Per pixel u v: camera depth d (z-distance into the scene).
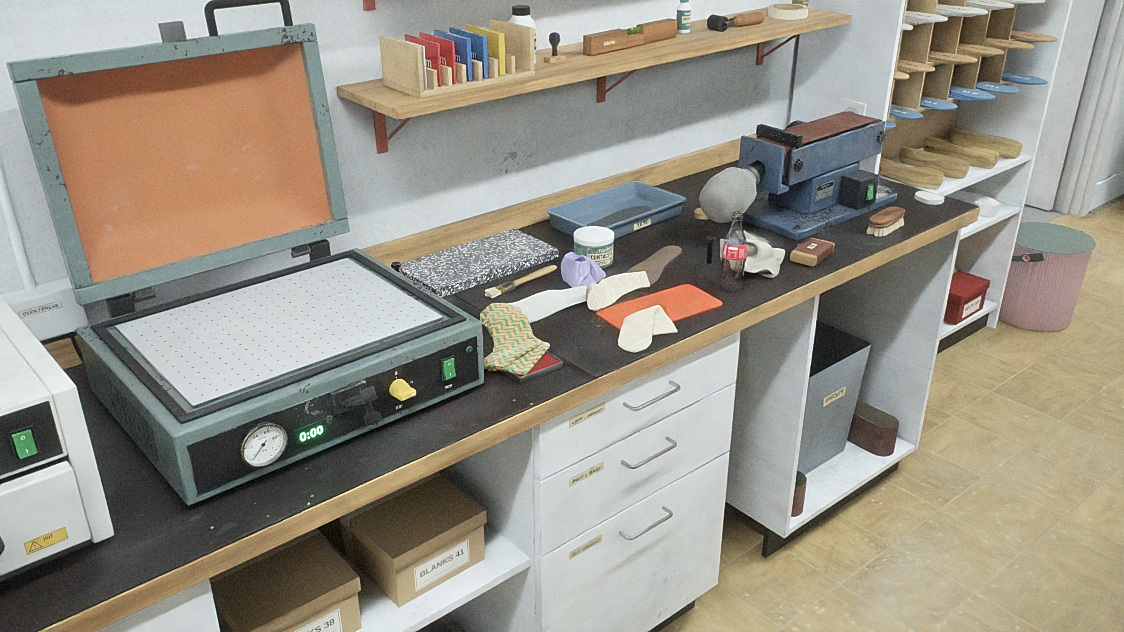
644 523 2.115
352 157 2.123
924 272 2.753
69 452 1.320
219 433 1.449
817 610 2.517
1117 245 4.596
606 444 1.931
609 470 1.967
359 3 2.011
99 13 1.707
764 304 2.096
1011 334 3.827
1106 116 4.680
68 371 1.839
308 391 1.527
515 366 1.814
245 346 1.622
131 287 1.724
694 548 2.288
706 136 2.863
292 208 1.944
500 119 2.349
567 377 1.820
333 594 1.704
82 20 1.694
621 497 2.026
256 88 1.861
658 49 2.349
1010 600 2.554
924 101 3.173
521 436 1.835
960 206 2.597
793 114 3.051
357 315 1.720
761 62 2.895
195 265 1.787
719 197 2.285
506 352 1.861
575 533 1.966
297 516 1.473
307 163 1.925
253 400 1.487
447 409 1.723
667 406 2.020
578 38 2.419
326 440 1.581
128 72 1.674
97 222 1.734
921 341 2.828
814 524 2.809
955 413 3.331
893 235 2.423
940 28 3.147
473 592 1.869
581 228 2.278
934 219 2.516
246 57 1.803
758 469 2.604
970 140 3.596
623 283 2.148
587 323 2.010
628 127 2.640
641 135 2.684
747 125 2.968
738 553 2.705
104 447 1.623
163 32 1.664
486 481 1.994
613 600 2.141
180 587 1.382
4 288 1.763
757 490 2.632
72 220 1.638
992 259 3.784
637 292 2.139
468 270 2.186
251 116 1.868
